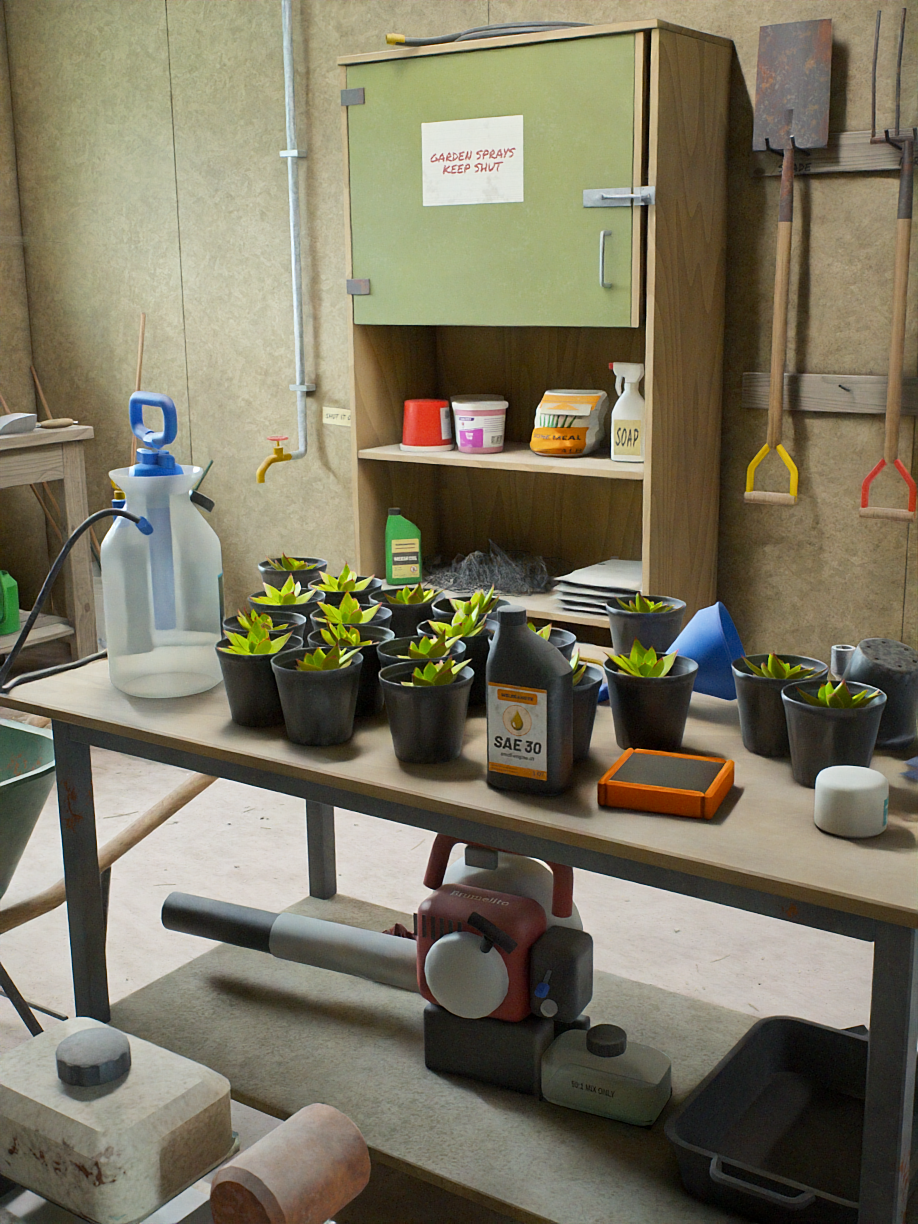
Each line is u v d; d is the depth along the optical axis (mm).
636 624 2085
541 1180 1827
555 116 3377
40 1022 2663
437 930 2015
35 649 5335
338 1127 1180
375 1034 2182
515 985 1980
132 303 4857
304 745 1842
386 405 4001
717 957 2879
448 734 1757
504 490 4130
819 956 2877
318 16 4190
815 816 1549
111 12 4648
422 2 3982
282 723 1933
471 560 3921
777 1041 2048
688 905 3116
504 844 1674
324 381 4449
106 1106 1205
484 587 3872
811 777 1660
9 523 5204
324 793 1823
